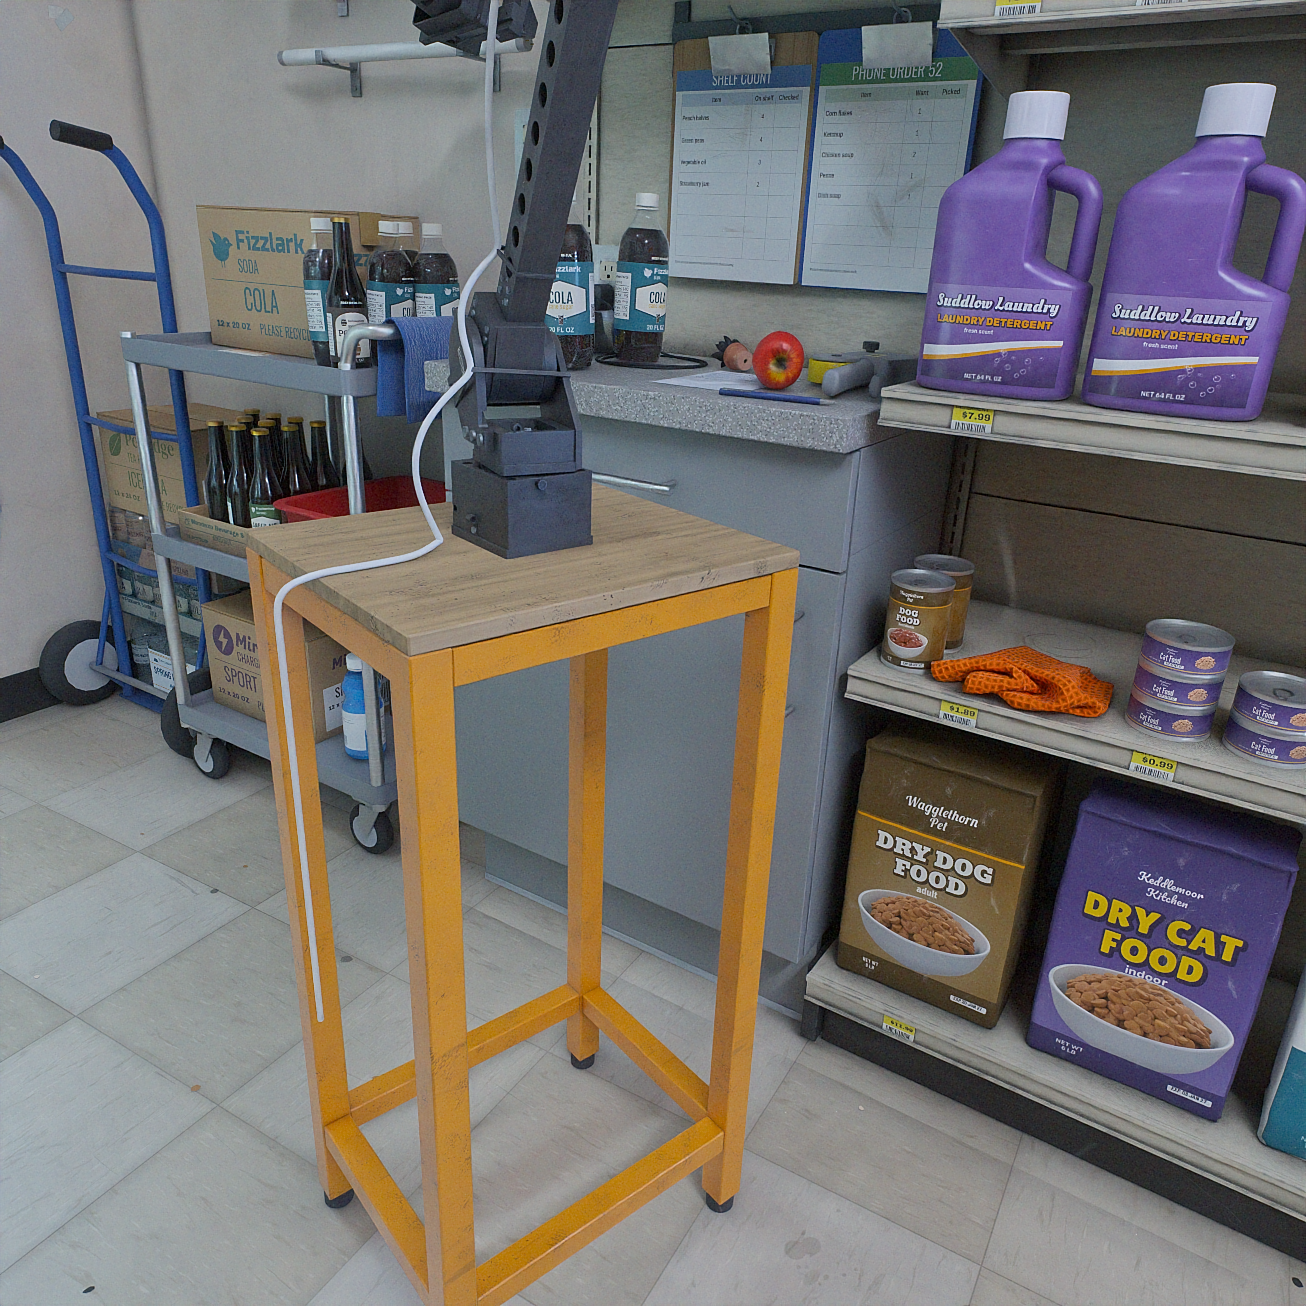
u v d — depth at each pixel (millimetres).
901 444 1259
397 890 1776
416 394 1517
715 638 1317
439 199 1891
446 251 1918
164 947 1613
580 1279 1131
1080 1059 1248
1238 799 1041
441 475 2099
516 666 755
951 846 1252
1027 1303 1129
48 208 2026
